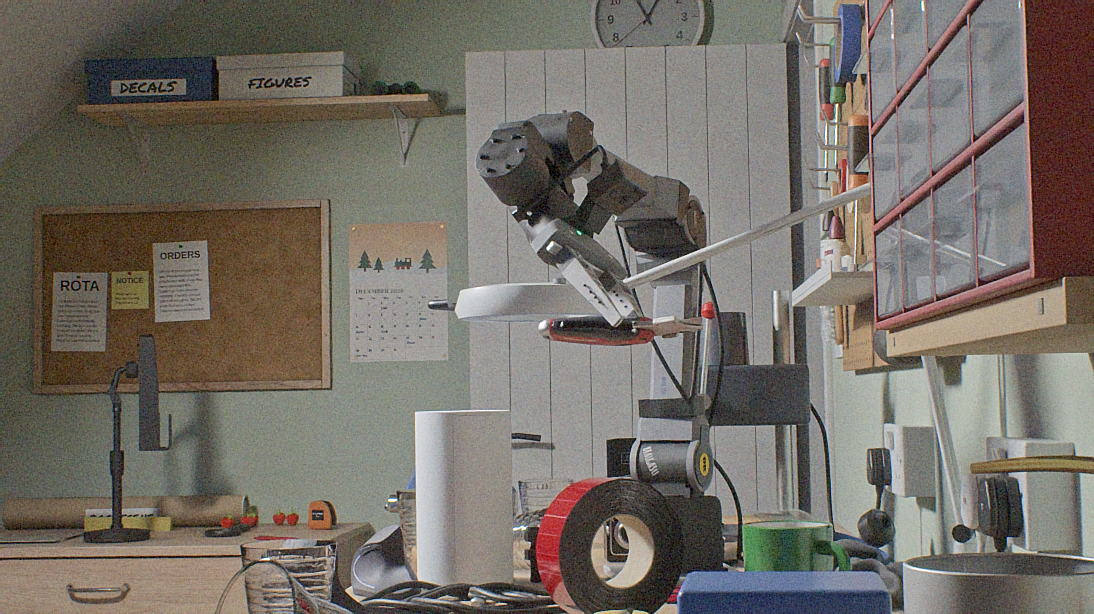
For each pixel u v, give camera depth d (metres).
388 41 4.026
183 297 4.015
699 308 1.754
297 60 3.817
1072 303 0.631
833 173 2.814
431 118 4.005
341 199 4.011
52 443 4.035
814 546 1.339
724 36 3.957
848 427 2.667
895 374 2.101
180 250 4.023
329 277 3.984
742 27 3.955
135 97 3.849
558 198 1.481
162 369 4.010
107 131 4.072
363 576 1.678
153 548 3.376
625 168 1.439
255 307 4.000
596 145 1.579
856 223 1.897
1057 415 1.229
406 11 4.027
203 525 3.884
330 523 3.725
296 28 4.047
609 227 3.762
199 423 4.007
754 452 3.715
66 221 4.053
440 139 4.000
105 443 4.023
